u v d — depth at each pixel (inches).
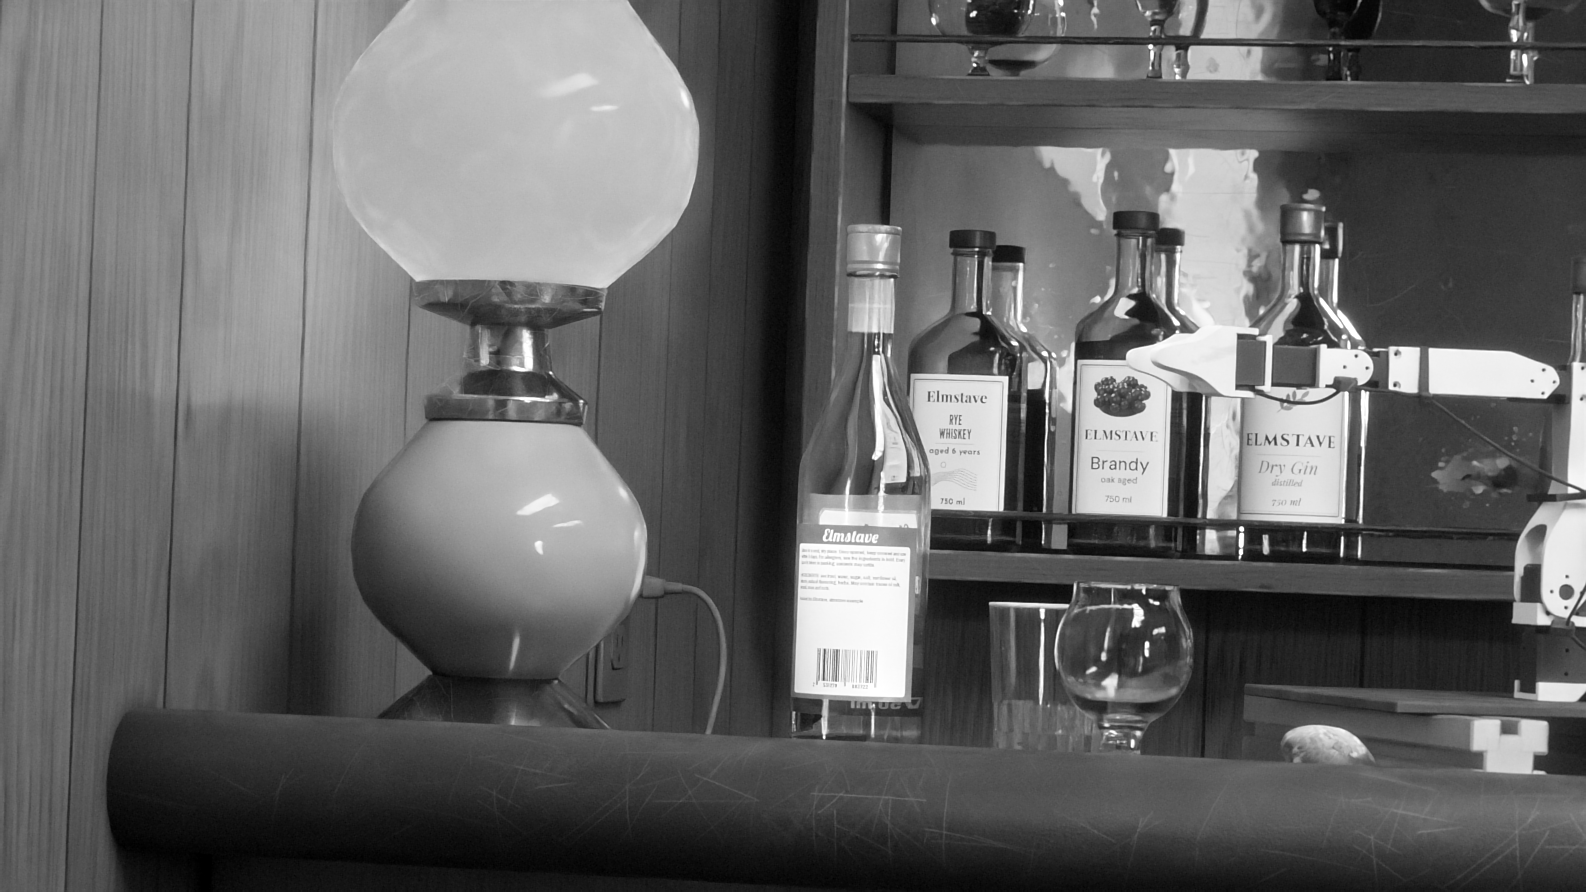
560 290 86.75
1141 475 129.25
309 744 80.52
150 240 82.31
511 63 85.05
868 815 77.89
